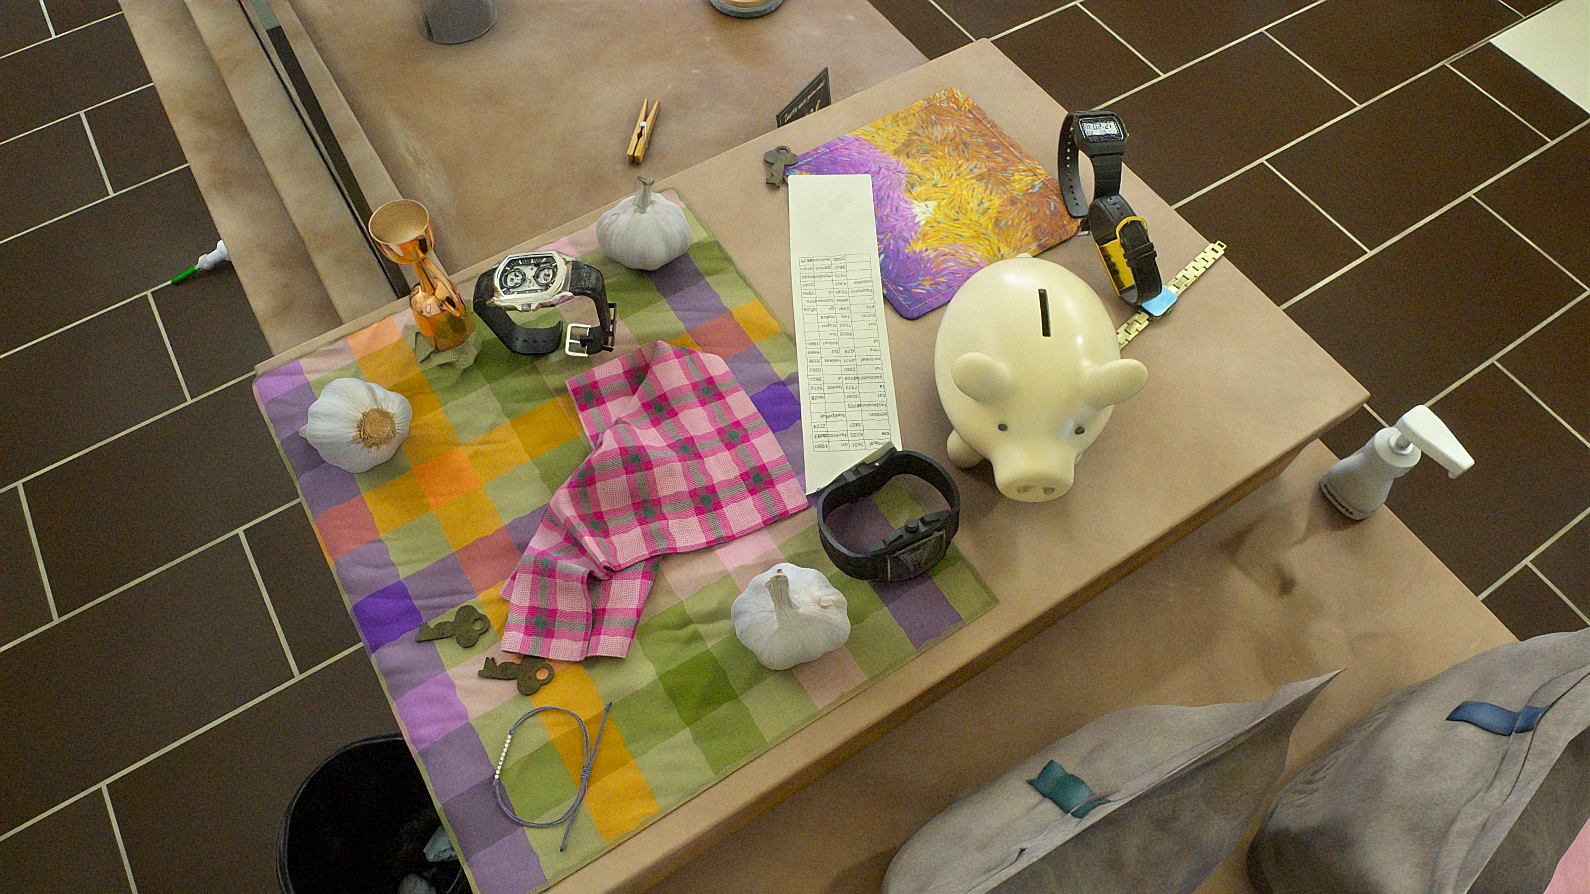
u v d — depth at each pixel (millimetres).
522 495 603
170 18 991
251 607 1634
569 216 858
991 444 548
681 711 539
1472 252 2004
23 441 1789
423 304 620
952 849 479
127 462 1767
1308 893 537
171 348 1890
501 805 513
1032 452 533
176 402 1829
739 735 533
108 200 2077
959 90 773
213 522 1709
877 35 972
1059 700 653
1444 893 415
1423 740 510
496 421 628
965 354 518
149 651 1596
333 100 887
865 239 698
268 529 1703
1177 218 712
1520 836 463
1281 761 474
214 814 1473
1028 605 570
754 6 977
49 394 1839
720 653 555
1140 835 467
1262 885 584
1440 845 459
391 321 667
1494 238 2023
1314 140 2158
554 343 644
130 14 995
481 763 525
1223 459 616
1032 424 532
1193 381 644
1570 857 591
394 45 968
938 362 572
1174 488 606
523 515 597
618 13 989
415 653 554
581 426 627
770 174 732
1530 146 2154
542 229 851
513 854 503
